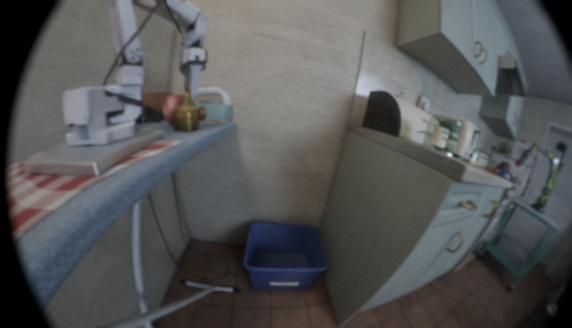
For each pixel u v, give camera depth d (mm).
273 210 908
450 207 319
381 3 509
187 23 170
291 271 620
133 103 144
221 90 506
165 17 141
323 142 791
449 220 341
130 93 136
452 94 775
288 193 877
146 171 111
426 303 620
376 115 597
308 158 813
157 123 326
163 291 493
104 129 99
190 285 601
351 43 604
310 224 999
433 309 566
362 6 518
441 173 277
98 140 92
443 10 296
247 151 746
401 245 367
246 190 828
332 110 731
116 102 119
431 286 736
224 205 843
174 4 122
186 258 755
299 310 634
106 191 64
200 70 229
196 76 231
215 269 758
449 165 256
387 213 450
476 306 462
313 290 759
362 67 652
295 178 846
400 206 399
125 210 81
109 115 114
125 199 81
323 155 819
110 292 198
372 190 544
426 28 404
